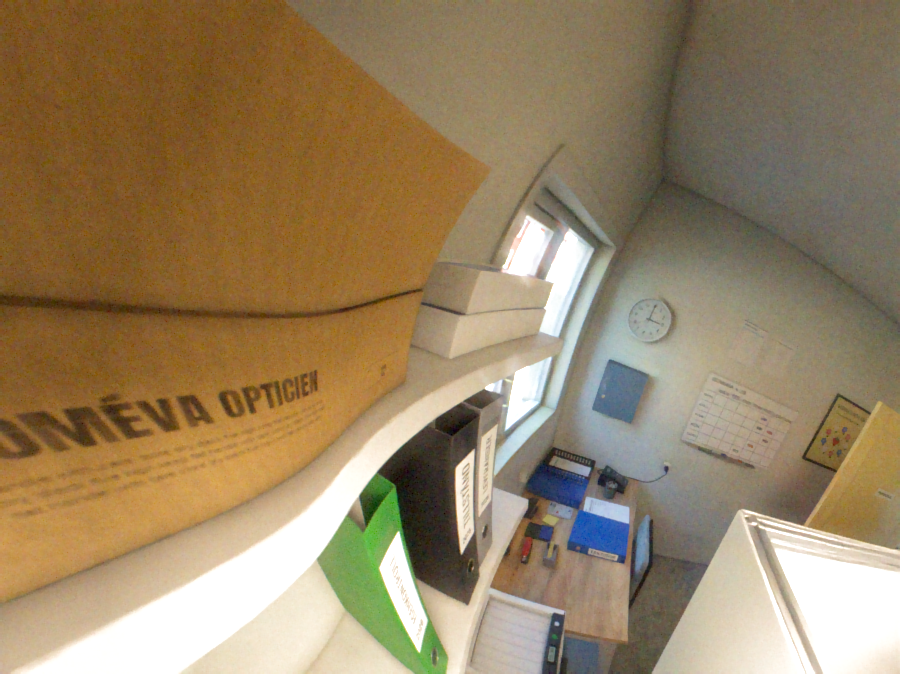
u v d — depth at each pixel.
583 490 1.823
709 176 1.256
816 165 0.871
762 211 1.518
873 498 2.072
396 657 0.108
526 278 0.312
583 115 0.276
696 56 0.234
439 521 0.262
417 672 0.131
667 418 2.203
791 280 1.994
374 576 0.079
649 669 1.679
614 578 1.378
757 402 2.343
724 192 1.417
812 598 0.585
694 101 0.562
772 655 0.263
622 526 1.662
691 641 0.438
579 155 0.451
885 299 2.004
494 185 0.235
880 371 2.541
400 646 0.109
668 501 2.513
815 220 1.373
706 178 1.289
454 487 0.263
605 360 1.881
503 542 0.489
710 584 0.442
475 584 0.368
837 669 0.802
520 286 0.306
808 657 0.254
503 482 1.123
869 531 2.223
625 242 1.564
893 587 0.660
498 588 0.933
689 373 2.104
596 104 0.265
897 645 0.852
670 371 2.057
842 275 1.996
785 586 0.329
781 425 2.492
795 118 0.598
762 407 2.374
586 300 1.511
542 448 1.718
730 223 1.695
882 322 2.334
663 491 2.459
